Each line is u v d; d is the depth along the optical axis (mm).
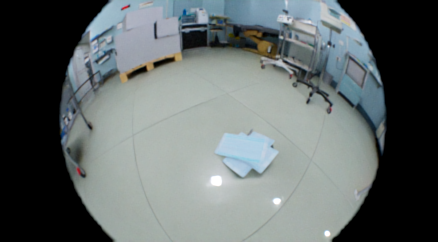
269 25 1784
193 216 209
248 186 289
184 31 1843
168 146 385
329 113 559
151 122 473
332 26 199
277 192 262
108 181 196
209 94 656
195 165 339
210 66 1091
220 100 612
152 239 100
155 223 158
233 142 387
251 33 1813
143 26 708
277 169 325
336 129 456
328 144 377
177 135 427
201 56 1544
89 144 274
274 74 1030
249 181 301
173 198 244
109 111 536
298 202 216
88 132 337
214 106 571
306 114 555
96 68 1042
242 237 157
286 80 943
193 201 247
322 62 1276
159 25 826
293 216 181
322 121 512
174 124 471
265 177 308
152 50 1029
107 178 204
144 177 275
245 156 331
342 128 460
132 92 729
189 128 458
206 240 148
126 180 240
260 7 1550
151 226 143
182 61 1341
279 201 237
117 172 248
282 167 329
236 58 1447
